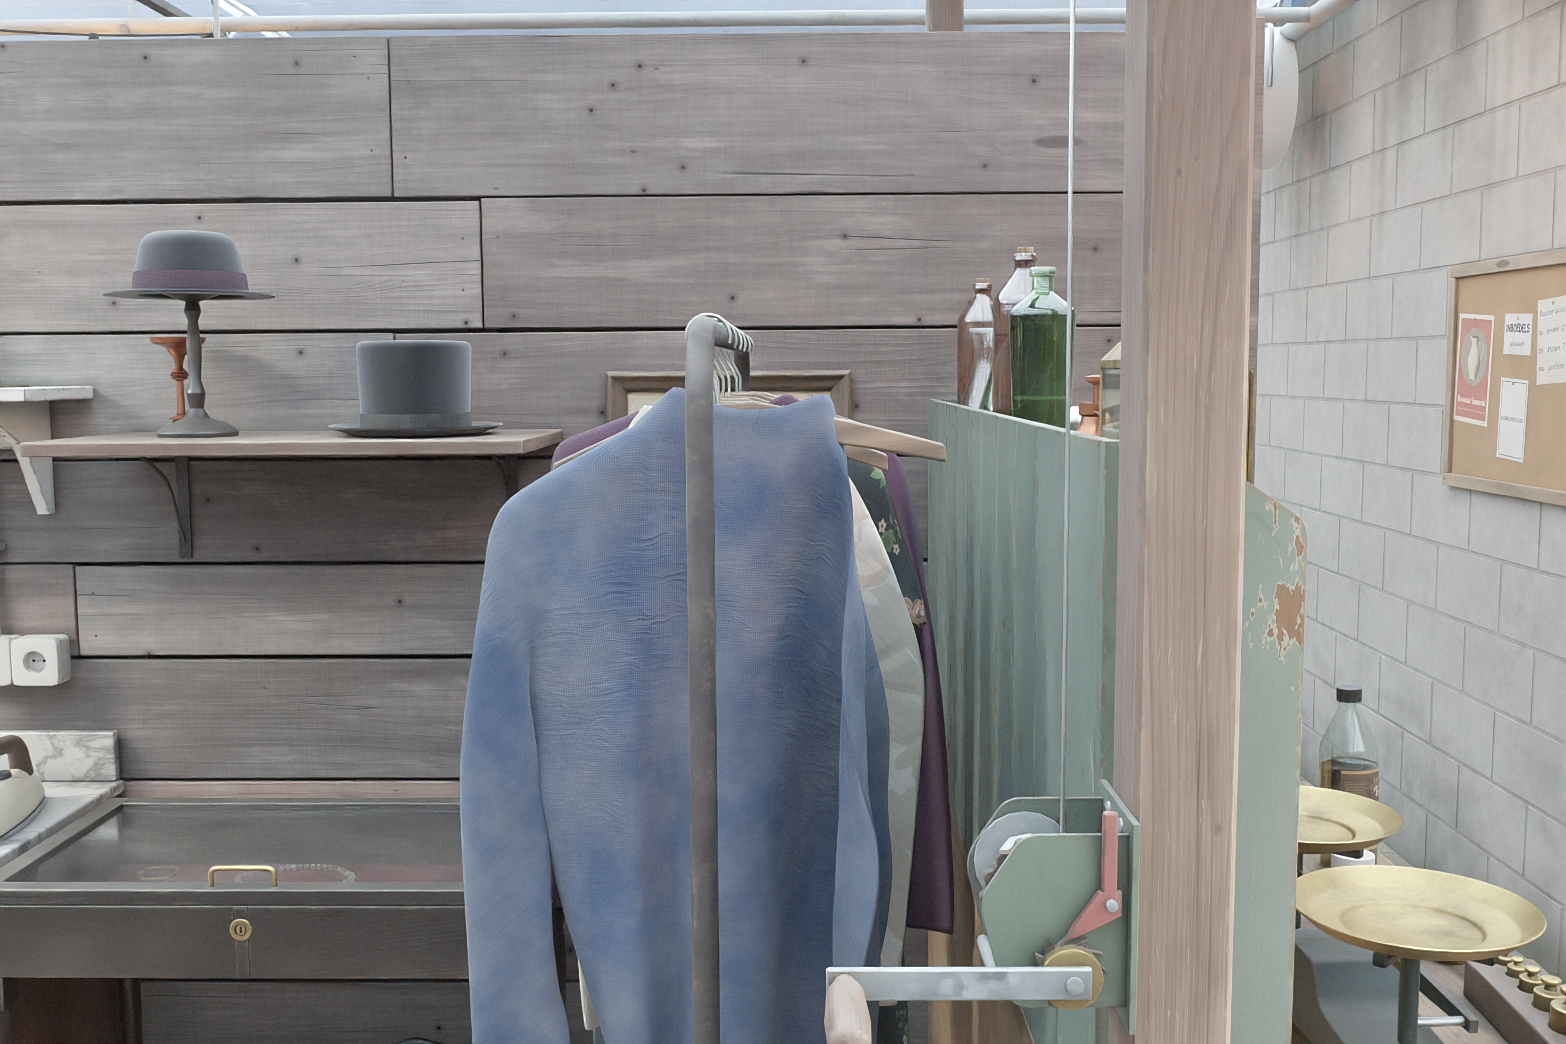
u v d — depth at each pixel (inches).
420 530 104.07
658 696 57.62
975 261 101.88
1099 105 100.71
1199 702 39.38
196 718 105.60
